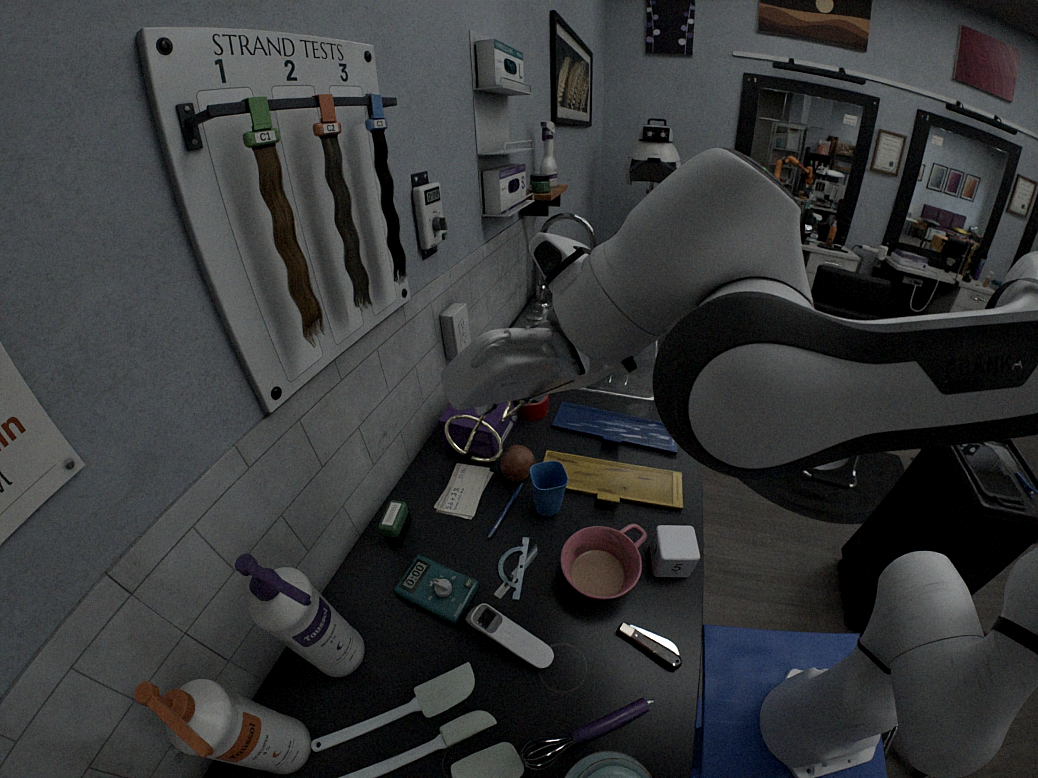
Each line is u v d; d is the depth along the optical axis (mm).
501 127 997
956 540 769
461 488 774
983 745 141
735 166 195
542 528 697
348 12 416
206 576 372
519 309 1433
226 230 344
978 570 775
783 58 2058
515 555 652
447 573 602
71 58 157
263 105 298
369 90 488
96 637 235
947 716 180
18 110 135
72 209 204
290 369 470
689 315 183
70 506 230
